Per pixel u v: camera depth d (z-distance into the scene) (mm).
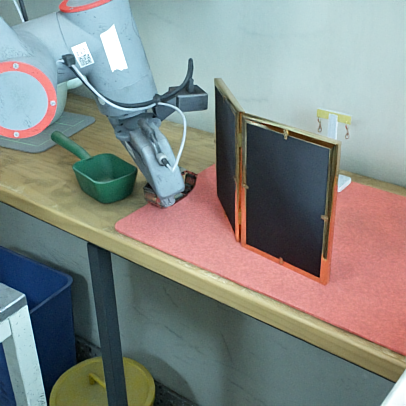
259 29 1004
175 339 1485
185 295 1394
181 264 789
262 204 757
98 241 872
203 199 923
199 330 1414
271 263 779
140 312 1530
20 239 1750
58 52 728
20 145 1108
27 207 952
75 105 1286
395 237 824
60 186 978
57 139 1014
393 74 897
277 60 1006
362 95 940
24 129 651
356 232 836
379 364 648
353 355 665
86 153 972
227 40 1051
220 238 831
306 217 716
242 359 1361
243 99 1079
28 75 627
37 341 1531
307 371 1251
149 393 1404
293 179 708
